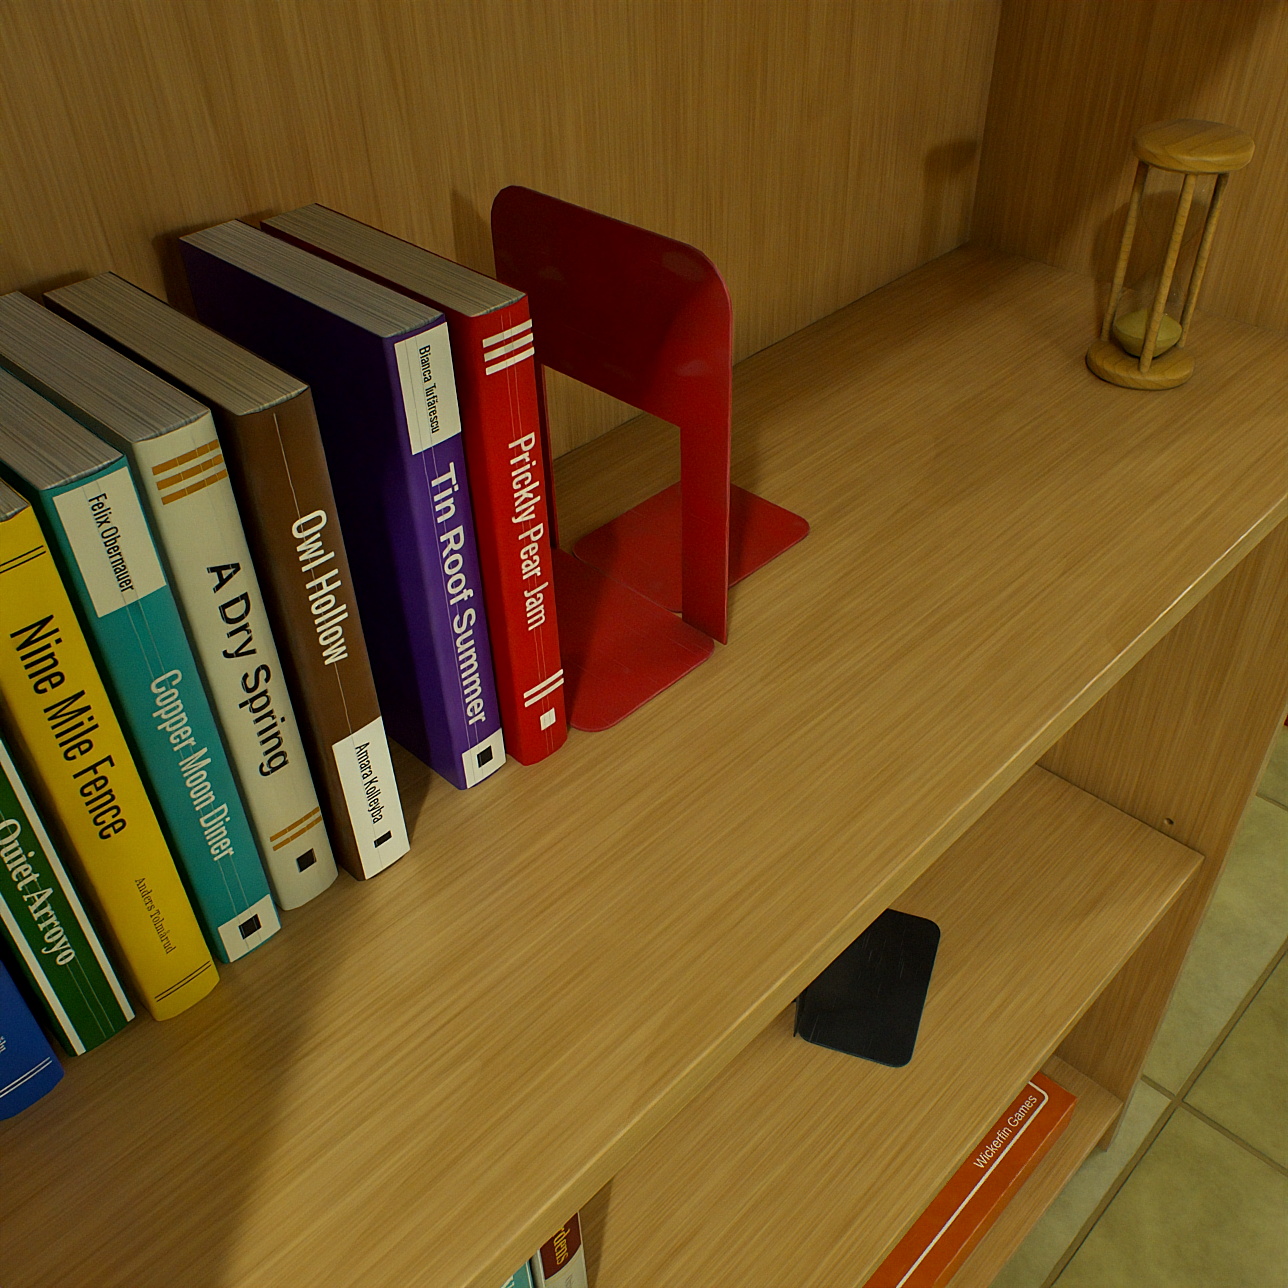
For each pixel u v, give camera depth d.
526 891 0.423
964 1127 0.781
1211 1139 1.211
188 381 0.330
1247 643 0.835
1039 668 0.504
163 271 0.445
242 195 0.454
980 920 0.903
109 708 0.324
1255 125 0.682
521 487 0.397
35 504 0.297
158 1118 0.362
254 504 0.334
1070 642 0.516
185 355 0.341
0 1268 0.330
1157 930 1.017
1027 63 0.754
